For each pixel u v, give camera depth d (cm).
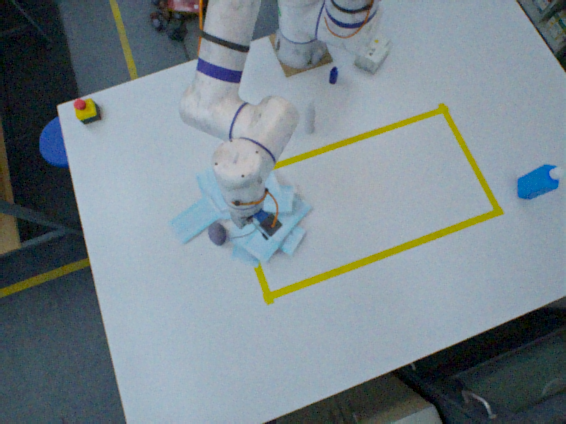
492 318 105.2
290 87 127.2
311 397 100.5
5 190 189.4
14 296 194.1
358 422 117.8
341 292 108.1
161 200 116.8
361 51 107.0
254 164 62.8
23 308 192.3
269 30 238.0
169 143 122.2
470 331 104.4
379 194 116.1
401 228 113.0
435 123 122.5
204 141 122.2
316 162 119.4
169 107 126.0
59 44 238.4
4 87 230.2
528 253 110.2
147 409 100.3
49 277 196.5
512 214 113.6
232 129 71.3
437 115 123.4
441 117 123.1
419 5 136.1
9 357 185.6
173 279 109.9
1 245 181.5
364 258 110.6
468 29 132.8
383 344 103.9
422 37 132.1
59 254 200.0
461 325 104.9
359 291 108.0
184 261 111.3
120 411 178.0
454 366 121.2
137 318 107.0
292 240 110.2
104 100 127.2
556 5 215.8
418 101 124.9
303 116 124.1
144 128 123.9
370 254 111.0
